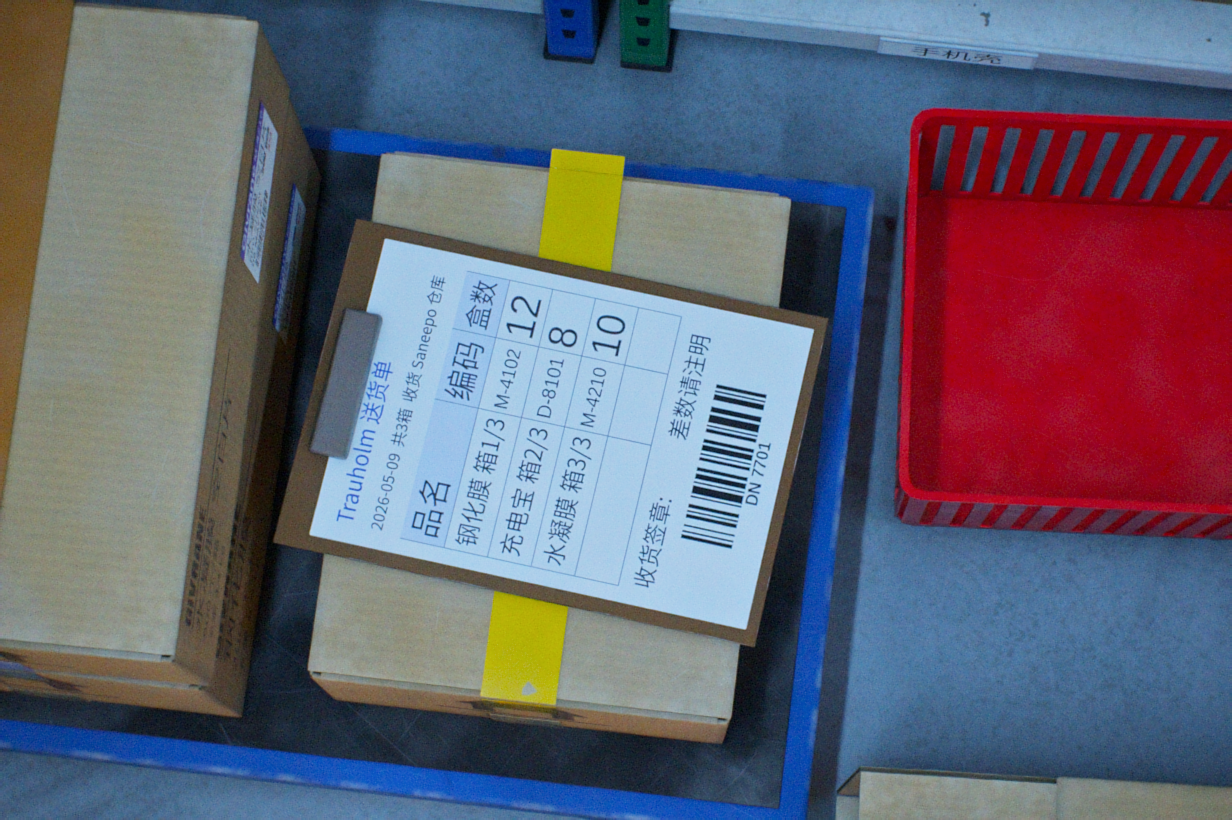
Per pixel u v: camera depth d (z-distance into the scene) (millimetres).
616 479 1982
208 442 1820
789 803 2120
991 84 2391
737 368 1996
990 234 2365
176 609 1779
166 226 1823
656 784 2119
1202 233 2365
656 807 2119
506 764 2122
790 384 1993
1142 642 2307
